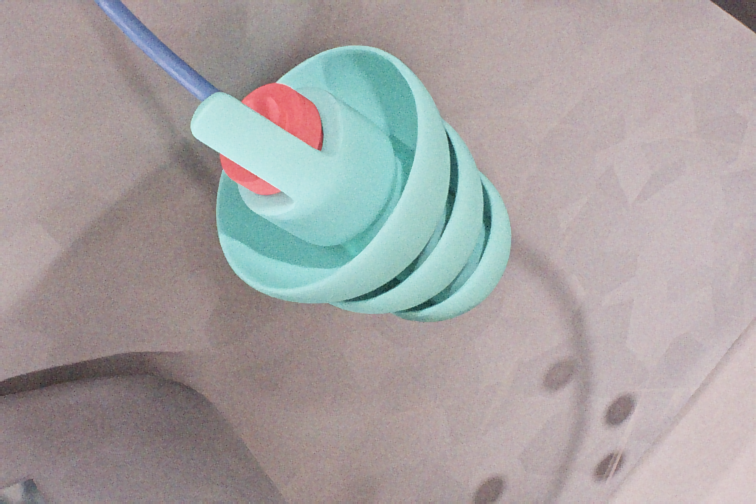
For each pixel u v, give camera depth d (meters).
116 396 0.218
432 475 0.271
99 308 0.222
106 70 0.204
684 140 0.259
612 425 0.287
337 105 0.200
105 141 0.209
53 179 0.208
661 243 0.269
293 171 0.194
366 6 0.217
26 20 0.195
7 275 0.212
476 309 0.256
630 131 0.252
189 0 0.204
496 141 0.240
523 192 0.248
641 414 0.289
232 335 0.235
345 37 0.218
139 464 0.208
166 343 0.230
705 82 0.255
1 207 0.207
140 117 0.210
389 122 0.216
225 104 0.185
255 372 0.241
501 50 0.232
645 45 0.245
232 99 0.186
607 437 0.288
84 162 0.209
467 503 0.279
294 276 0.212
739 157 0.267
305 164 0.195
